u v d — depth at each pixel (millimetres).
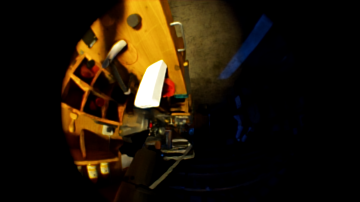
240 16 286
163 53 172
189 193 751
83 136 151
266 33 288
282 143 1102
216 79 1456
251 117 985
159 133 619
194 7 329
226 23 436
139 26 88
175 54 177
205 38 688
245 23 339
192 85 1732
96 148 238
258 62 789
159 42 139
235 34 531
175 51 169
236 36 552
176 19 472
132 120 440
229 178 2078
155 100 151
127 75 241
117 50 112
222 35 600
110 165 295
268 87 823
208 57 972
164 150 112
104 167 193
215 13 357
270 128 1973
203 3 271
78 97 121
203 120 3880
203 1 248
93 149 211
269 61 649
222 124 3595
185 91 372
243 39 551
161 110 735
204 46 803
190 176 1337
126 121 448
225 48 770
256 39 458
